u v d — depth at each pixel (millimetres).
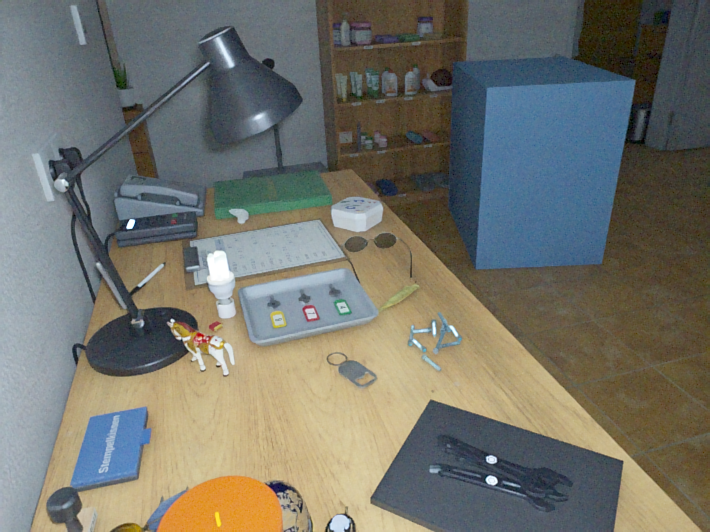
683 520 536
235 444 655
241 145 3273
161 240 1200
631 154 4116
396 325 866
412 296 944
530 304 2303
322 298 947
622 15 5475
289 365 787
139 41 2886
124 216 1286
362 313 896
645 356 1957
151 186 1280
